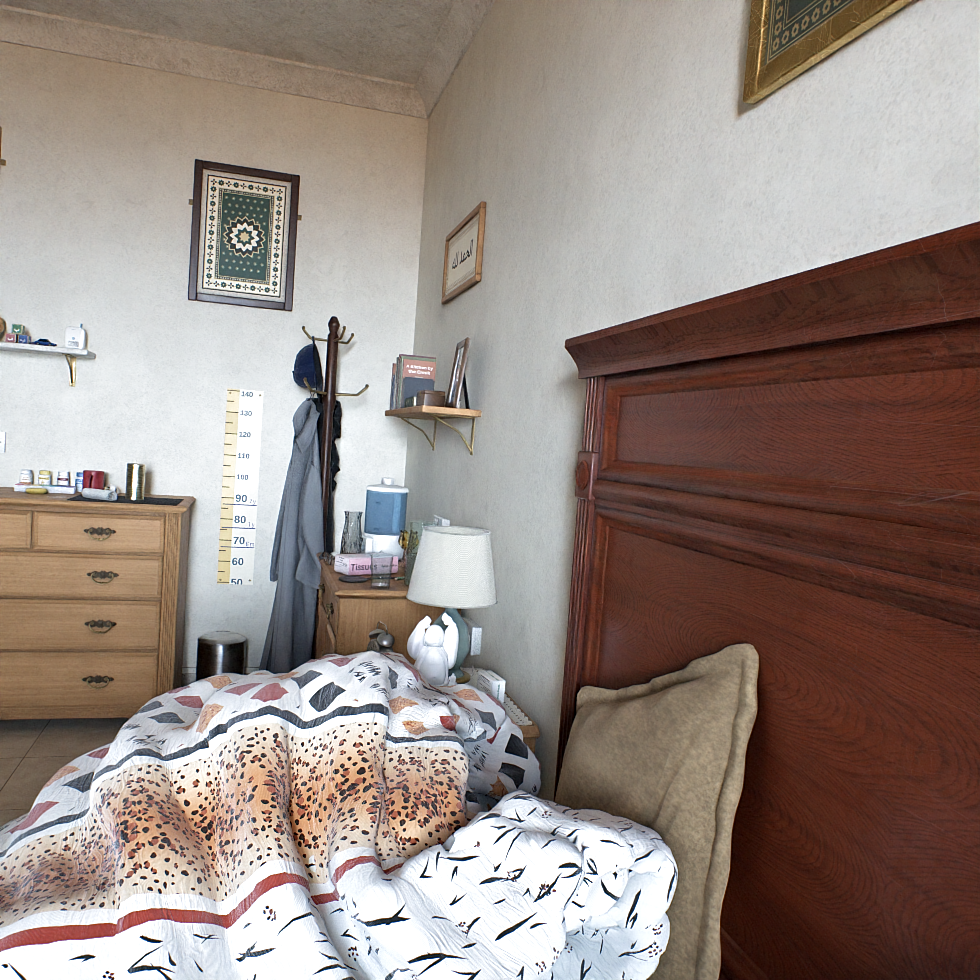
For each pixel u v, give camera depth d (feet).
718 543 3.851
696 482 4.073
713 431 4.048
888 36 3.285
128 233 11.867
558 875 2.988
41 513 10.370
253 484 12.598
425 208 12.733
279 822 3.116
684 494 4.148
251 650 12.798
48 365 11.722
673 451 4.423
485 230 9.171
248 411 12.494
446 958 2.760
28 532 10.347
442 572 7.183
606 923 3.277
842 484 3.121
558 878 2.986
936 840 2.634
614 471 5.013
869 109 3.367
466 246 9.829
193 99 11.959
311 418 11.485
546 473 6.843
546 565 6.725
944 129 2.986
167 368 12.150
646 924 3.209
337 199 12.614
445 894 2.982
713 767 3.545
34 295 11.605
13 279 11.519
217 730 3.473
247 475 12.563
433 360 10.566
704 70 4.679
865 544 2.893
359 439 12.992
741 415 3.822
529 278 7.560
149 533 10.720
